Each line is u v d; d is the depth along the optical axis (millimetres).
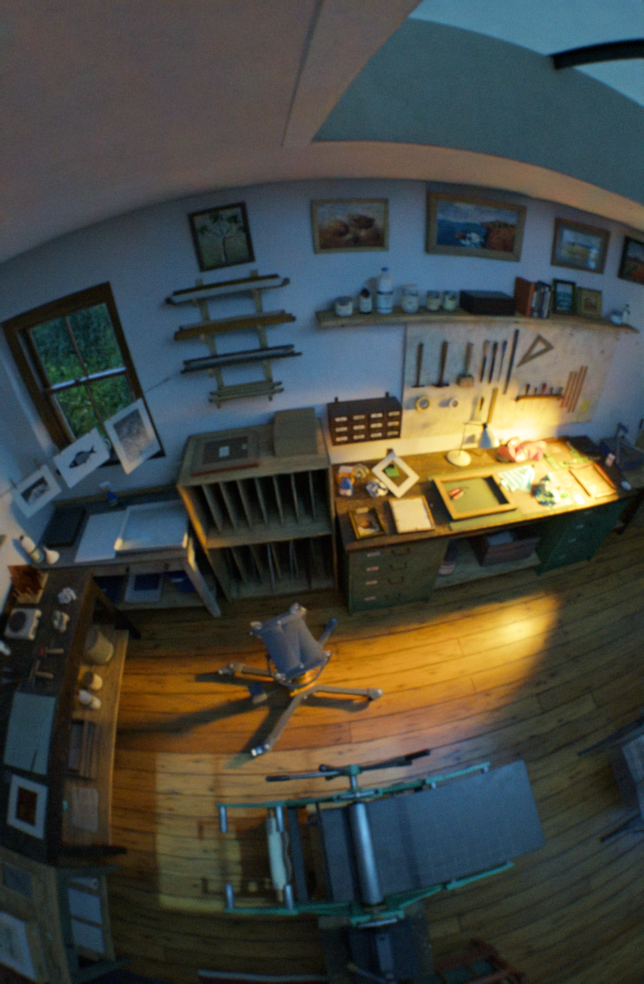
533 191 1141
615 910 611
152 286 1720
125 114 210
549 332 2082
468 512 2179
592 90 352
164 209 1450
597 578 2672
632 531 2973
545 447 2659
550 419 2589
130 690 2315
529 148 513
